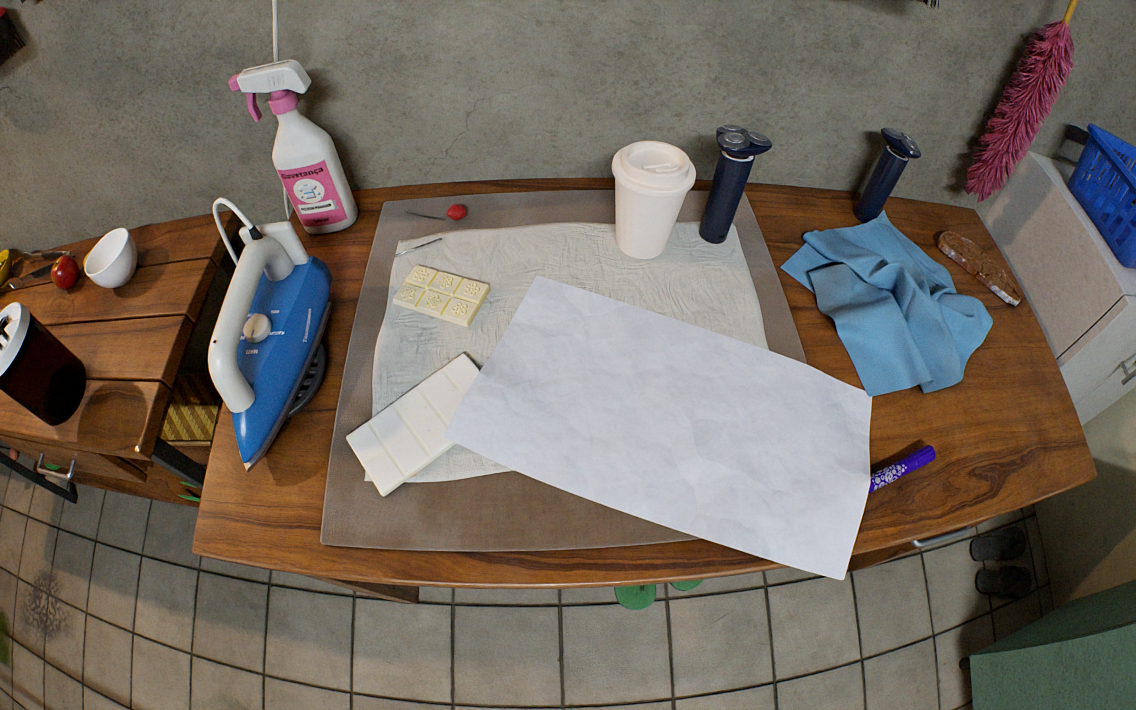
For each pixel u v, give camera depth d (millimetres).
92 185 600
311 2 452
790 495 454
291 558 420
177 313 594
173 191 656
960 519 435
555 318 564
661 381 523
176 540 1085
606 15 506
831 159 680
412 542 430
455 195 691
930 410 511
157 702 811
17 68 358
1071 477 445
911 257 620
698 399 512
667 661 997
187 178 640
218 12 429
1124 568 682
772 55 541
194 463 627
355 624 1023
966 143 618
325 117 596
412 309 568
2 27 268
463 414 486
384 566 424
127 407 508
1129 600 507
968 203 730
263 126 590
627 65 565
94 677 794
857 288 607
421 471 467
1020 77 454
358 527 435
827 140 650
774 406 504
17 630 781
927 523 437
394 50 527
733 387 519
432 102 598
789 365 534
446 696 943
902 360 535
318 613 1028
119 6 368
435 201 672
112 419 497
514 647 1016
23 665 717
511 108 616
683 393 515
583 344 546
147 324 582
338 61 528
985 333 550
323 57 519
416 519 442
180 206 686
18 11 285
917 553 1102
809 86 575
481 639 1024
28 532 993
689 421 498
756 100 602
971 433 492
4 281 628
